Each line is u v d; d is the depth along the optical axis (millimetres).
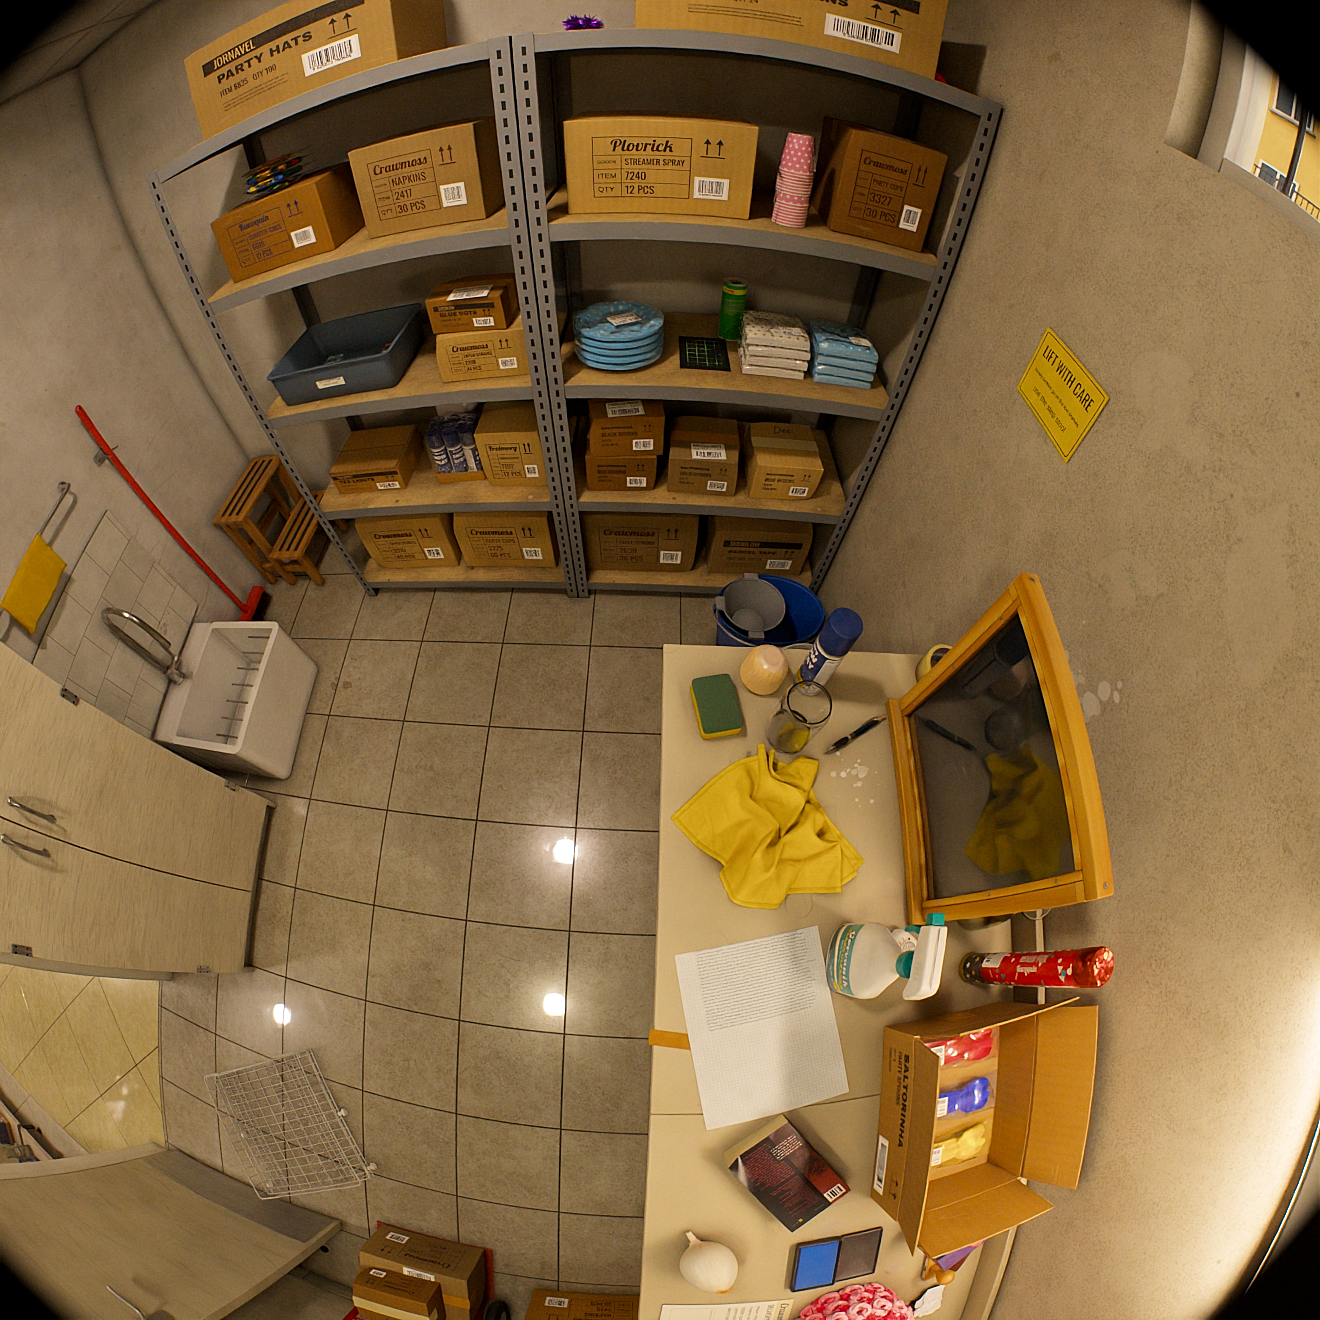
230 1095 1100
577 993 1402
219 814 1293
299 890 1501
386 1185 1033
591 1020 1363
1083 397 538
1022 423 706
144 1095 994
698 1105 579
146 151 541
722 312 1242
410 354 1263
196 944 1084
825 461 1678
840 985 601
